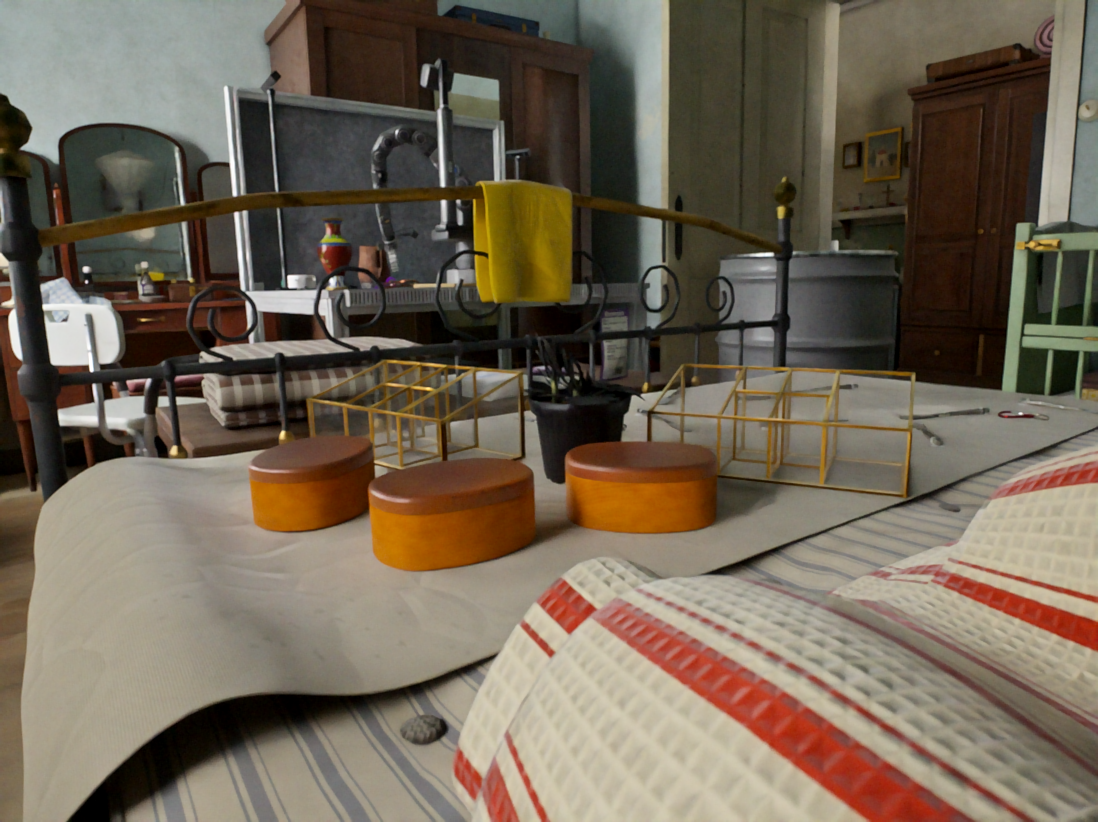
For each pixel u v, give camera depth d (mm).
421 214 3257
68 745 315
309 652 373
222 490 710
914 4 5051
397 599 452
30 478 2749
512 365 3789
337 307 988
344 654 381
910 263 4821
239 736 321
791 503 631
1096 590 262
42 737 339
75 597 457
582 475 571
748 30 2818
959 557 317
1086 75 2329
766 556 530
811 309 2311
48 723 345
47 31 2907
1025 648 266
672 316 1374
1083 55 2328
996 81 4235
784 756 144
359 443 659
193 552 494
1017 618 278
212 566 476
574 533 567
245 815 273
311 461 594
